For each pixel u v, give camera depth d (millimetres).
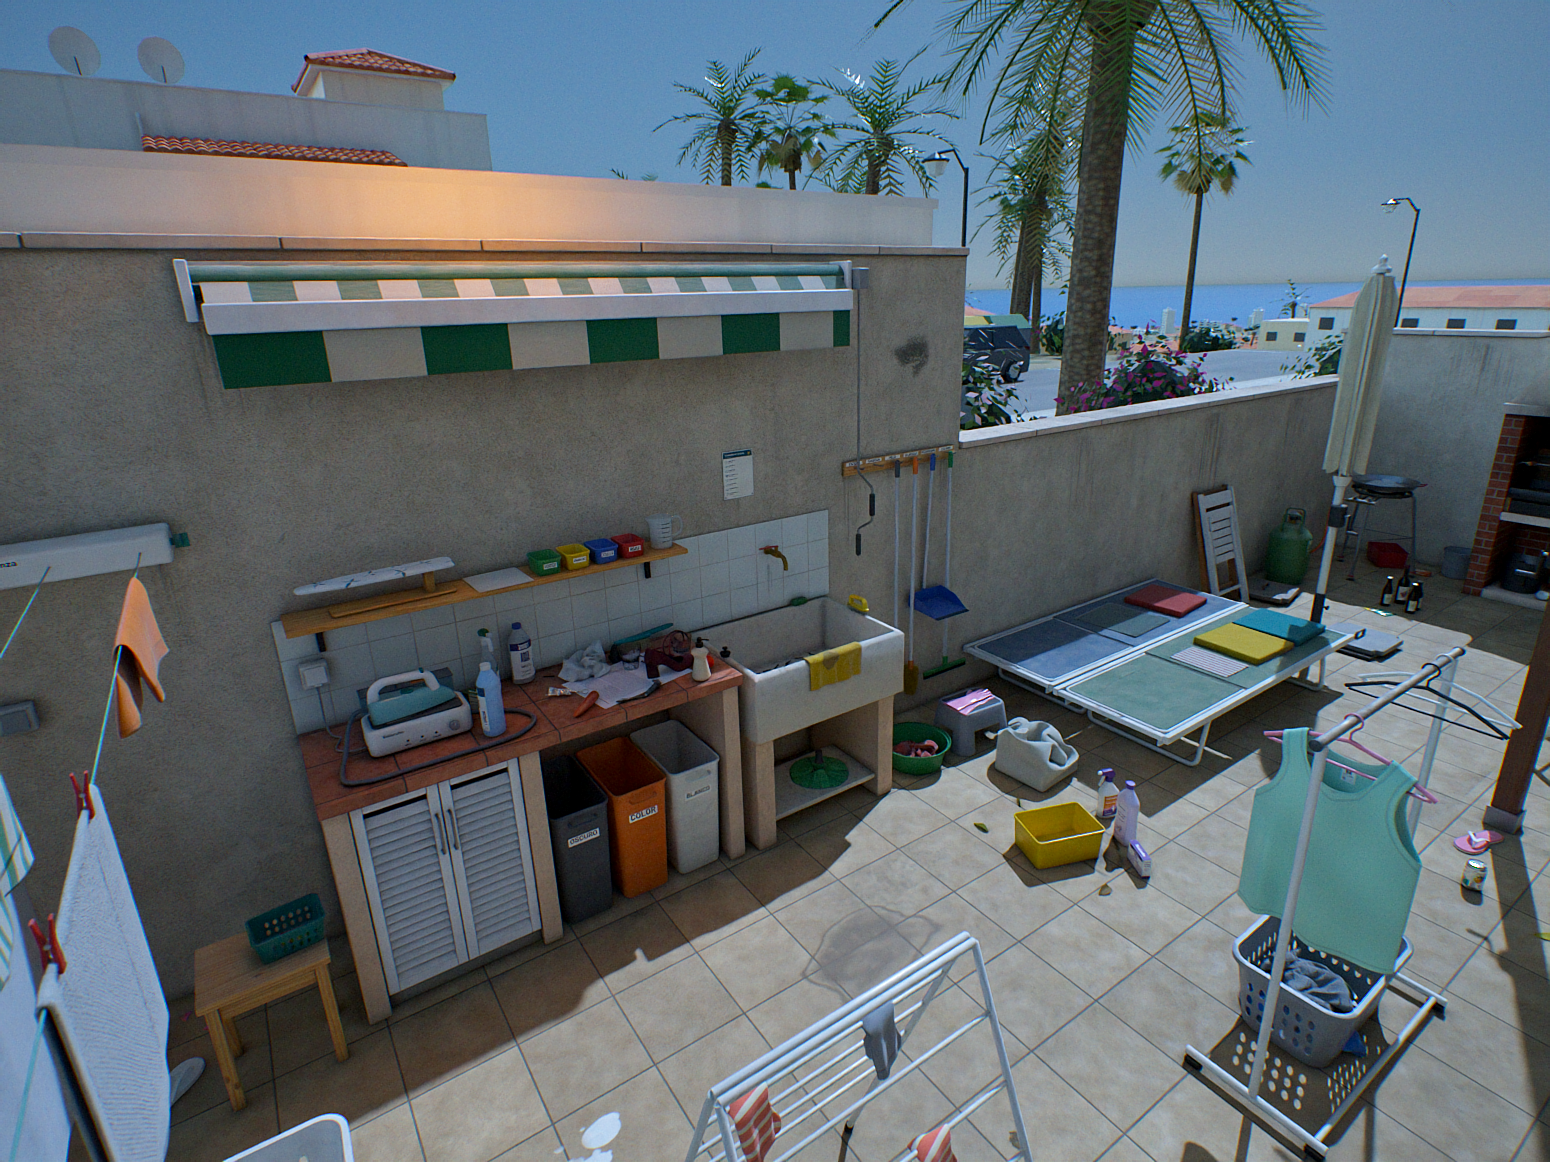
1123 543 5604
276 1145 2117
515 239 2887
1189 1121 2380
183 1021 2783
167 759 2682
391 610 2781
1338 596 6303
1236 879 3338
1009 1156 2294
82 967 953
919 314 4066
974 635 4923
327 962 2502
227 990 2384
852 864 3472
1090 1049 2610
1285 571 6511
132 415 2418
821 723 4215
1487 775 4001
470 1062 2610
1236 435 6120
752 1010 2777
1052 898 3255
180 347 2443
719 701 3305
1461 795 3851
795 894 3306
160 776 2682
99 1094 925
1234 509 6136
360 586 2892
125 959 1141
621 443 3326
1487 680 4943
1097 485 5269
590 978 2921
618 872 3313
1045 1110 2420
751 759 3461
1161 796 3888
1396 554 6848
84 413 2355
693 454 3528
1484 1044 2601
